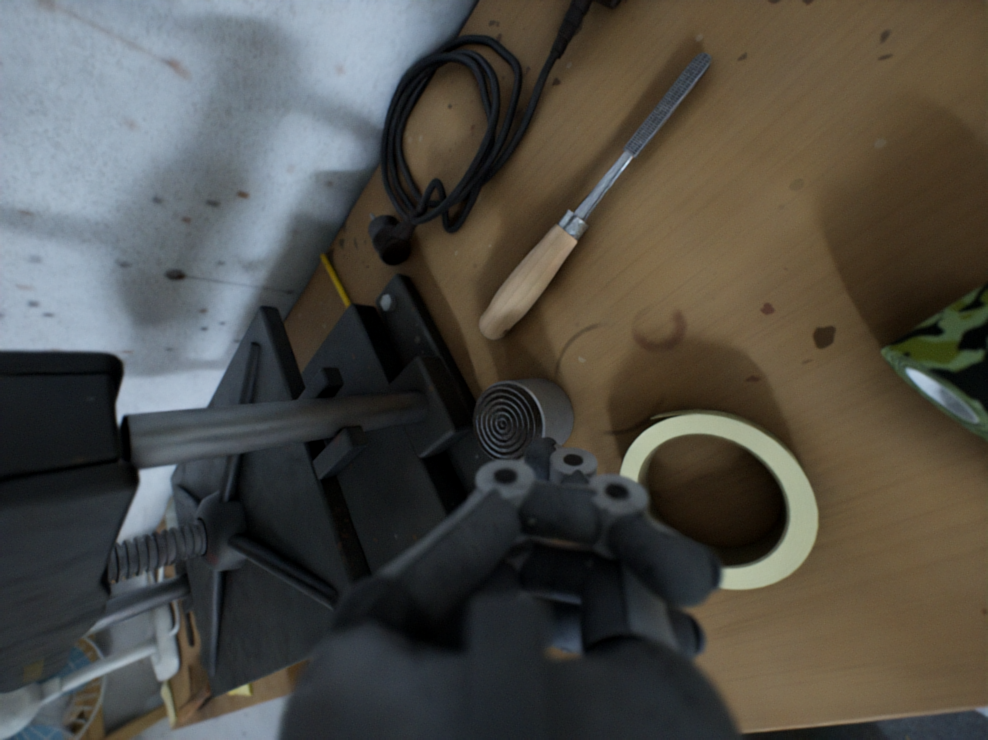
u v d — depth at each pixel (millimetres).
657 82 248
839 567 195
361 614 89
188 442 177
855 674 191
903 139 180
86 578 194
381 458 349
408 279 386
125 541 289
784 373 209
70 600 210
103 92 286
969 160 167
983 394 131
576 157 283
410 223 362
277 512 291
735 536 223
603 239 271
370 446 359
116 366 159
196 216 399
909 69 178
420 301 376
